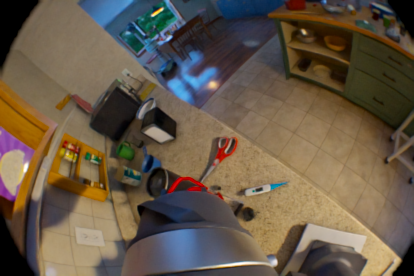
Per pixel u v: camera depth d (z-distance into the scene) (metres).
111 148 0.894
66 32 0.523
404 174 0.427
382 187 0.576
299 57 1.485
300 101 1.376
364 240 0.145
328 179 0.929
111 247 0.325
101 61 0.950
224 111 1.844
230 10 3.360
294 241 0.263
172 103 0.805
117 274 0.243
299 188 0.323
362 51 0.514
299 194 0.316
